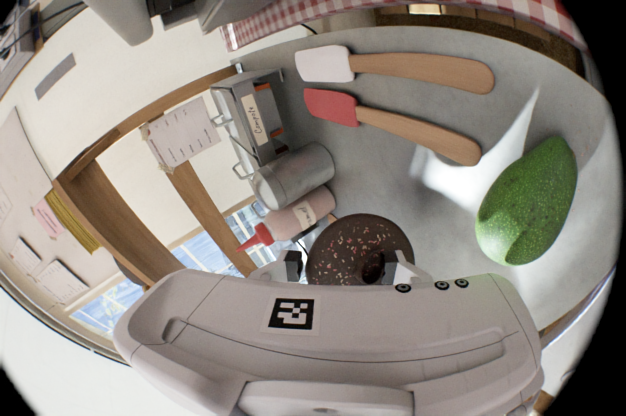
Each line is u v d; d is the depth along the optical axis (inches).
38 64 6.68
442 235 6.83
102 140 12.01
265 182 10.65
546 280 2.37
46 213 14.39
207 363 2.11
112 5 1.97
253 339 2.65
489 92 2.88
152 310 2.94
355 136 8.92
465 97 3.71
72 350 18.96
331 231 5.98
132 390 28.16
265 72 10.44
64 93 11.56
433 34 3.38
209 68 20.57
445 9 11.85
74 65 10.74
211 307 3.28
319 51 7.04
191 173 19.94
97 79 13.70
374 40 5.10
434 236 7.28
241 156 17.38
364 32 5.18
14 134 7.42
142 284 15.55
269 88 11.50
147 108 14.22
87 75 12.62
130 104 17.63
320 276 5.67
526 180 2.08
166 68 17.92
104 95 15.17
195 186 20.83
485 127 3.58
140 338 2.15
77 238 10.48
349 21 25.16
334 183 13.06
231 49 15.26
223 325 2.88
